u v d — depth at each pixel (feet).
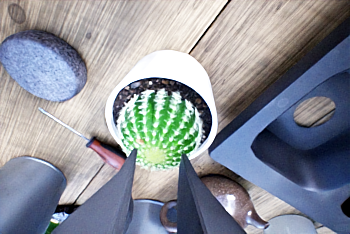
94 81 0.899
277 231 1.254
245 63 0.809
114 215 0.297
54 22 0.780
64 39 0.811
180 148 0.553
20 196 1.005
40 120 1.038
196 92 0.607
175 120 0.552
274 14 0.712
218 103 0.913
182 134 0.555
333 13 0.701
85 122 1.025
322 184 0.910
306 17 0.711
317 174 0.941
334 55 0.594
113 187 0.347
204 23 0.742
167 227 1.096
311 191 0.905
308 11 0.701
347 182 0.866
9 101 0.989
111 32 0.783
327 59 0.601
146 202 1.303
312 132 0.947
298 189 0.905
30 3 0.752
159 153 0.543
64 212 1.360
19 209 0.973
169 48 0.798
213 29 0.751
